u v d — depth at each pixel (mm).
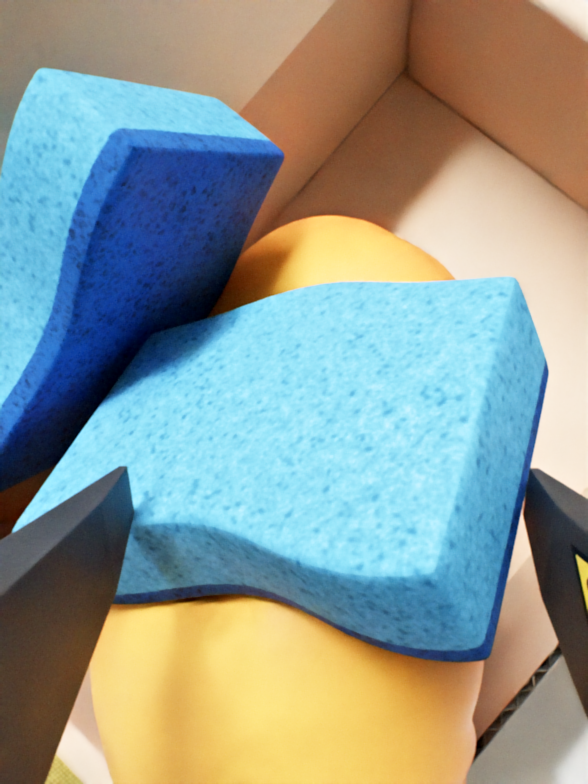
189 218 157
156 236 151
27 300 151
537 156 259
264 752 131
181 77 186
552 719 250
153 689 146
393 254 186
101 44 173
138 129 130
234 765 133
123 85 145
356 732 131
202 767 136
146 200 138
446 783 139
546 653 176
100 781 182
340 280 184
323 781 130
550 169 260
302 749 131
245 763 132
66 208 132
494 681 193
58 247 138
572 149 240
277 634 136
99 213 130
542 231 266
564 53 204
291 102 220
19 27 163
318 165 277
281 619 137
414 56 264
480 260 267
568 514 104
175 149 135
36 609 93
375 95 275
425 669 136
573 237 265
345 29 216
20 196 138
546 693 251
